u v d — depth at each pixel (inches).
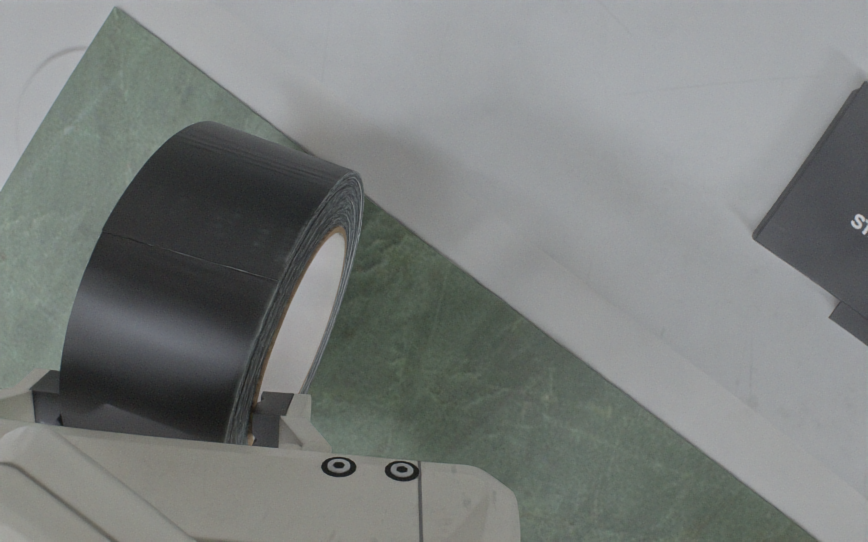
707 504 12.40
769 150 11.76
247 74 12.48
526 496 12.70
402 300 12.56
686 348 12.22
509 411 12.57
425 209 12.42
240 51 12.45
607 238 12.16
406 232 12.43
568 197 12.16
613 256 12.18
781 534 12.33
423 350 12.61
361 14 12.18
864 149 11.12
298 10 12.28
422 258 12.44
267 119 12.53
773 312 12.02
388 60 12.22
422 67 12.17
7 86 12.94
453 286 12.44
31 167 12.98
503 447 12.65
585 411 12.44
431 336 12.57
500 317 12.42
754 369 12.15
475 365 12.55
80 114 12.79
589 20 11.83
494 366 12.52
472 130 12.20
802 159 11.72
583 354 12.41
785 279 11.94
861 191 11.19
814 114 11.62
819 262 11.37
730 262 12.01
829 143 11.17
